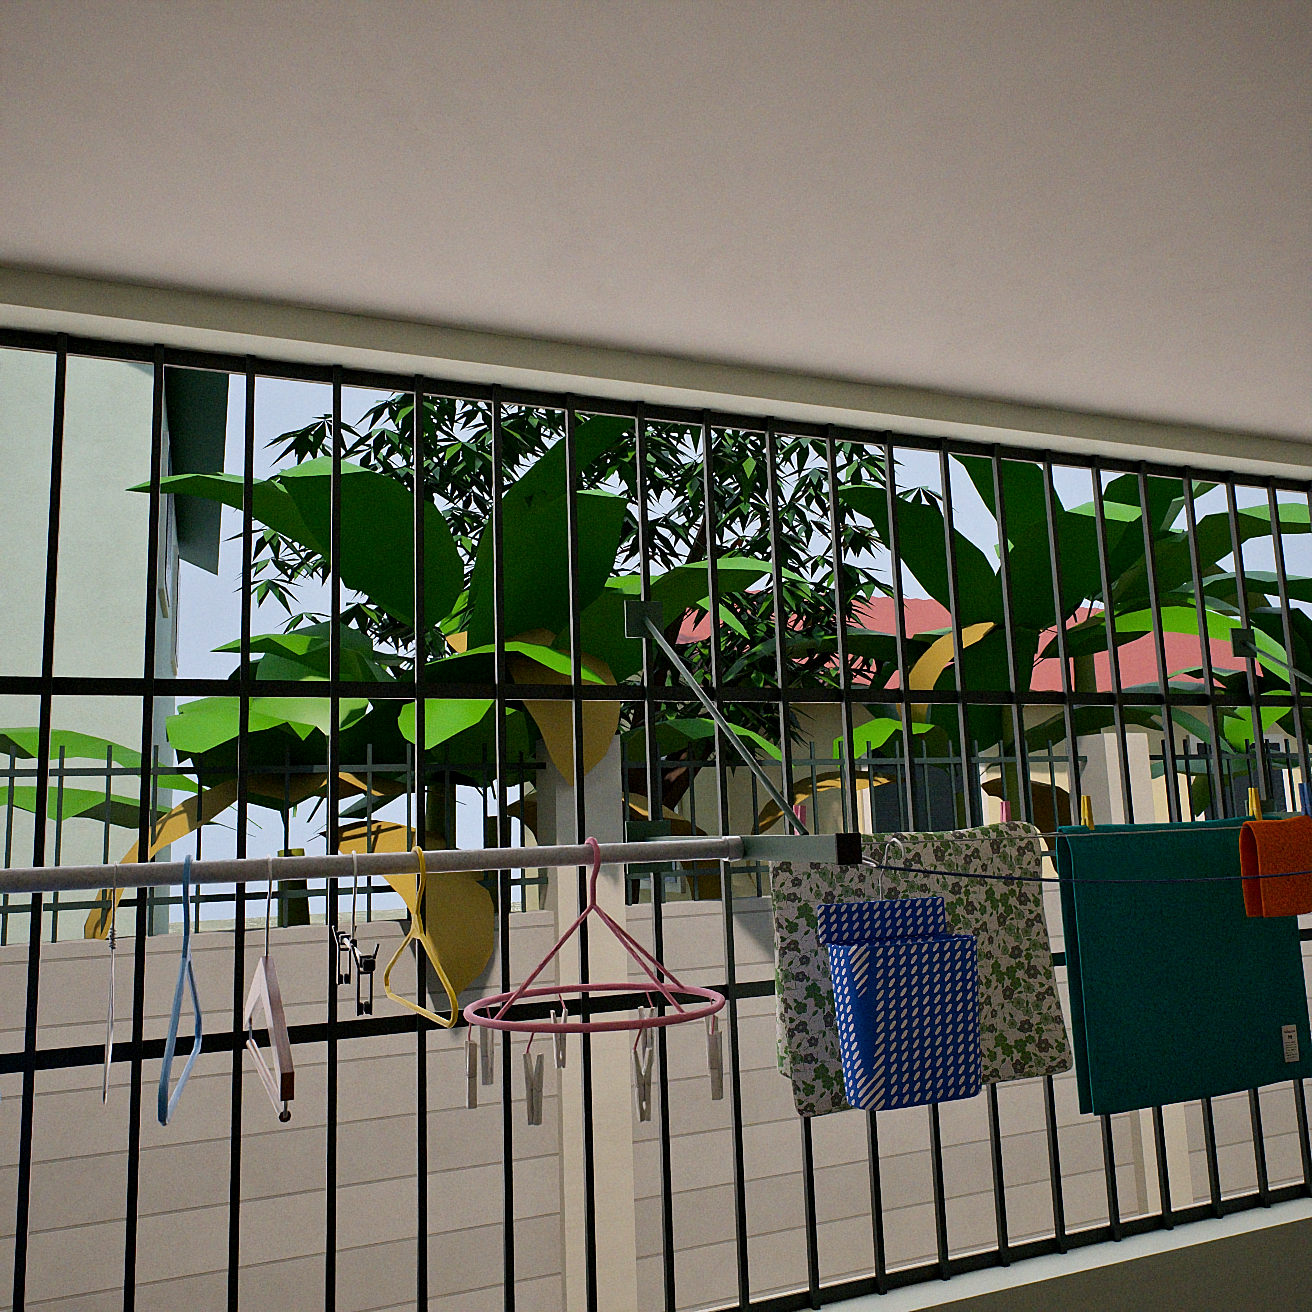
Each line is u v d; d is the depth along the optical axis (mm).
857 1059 1393
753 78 1134
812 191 1342
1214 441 2250
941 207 1387
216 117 1165
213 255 1439
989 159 1289
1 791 4024
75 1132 3449
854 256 1500
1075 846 1790
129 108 1146
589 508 3844
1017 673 2061
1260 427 2240
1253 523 5644
